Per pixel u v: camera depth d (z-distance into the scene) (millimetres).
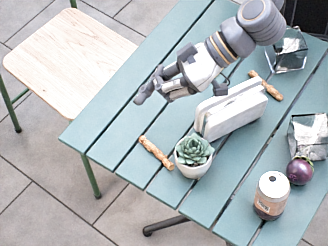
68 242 1914
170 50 1432
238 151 1254
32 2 2567
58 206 1991
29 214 1980
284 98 1326
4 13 2539
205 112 1193
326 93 1327
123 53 1776
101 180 2038
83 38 1821
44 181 2050
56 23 1866
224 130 1243
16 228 1954
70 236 1925
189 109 1325
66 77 1736
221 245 1876
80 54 1784
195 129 1270
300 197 1184
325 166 1220
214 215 1172
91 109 1341
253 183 1208
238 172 1225
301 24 1976
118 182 2030
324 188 1192
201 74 895
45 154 2113
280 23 883
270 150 1250
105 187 2022
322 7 1885
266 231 1146
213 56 898
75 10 1894
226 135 1280
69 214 1971
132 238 1908
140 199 1987
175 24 1477
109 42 1805
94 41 1811
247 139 1270
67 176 2056
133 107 1337
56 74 1745
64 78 1734
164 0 2525
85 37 1823
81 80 1726
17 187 2043
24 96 2271
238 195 1194
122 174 1239
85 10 2519
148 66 1404
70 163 2085
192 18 1485
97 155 1270
